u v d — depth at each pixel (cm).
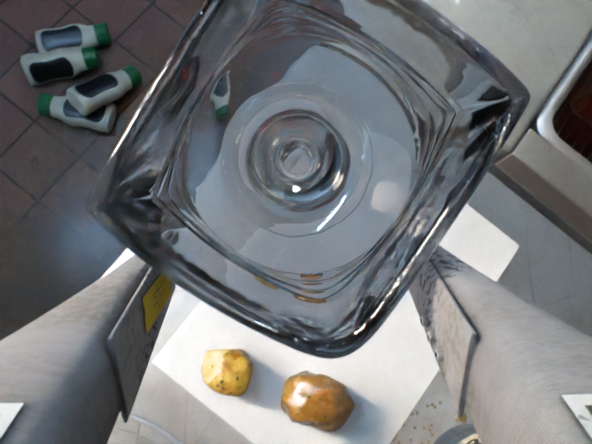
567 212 41.3
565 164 40.1
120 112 128.7
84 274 120.3
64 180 123.9
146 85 130.9
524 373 7.8
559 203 41.0
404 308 36.3
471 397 9.1
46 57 121.5
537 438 6.8
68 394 7.6
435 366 35.8
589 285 38.5
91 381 8.2
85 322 9.2
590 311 38.1
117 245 122.3
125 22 133.5
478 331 9.1
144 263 11.8
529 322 9.0
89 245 121.5
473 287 10.3
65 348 8.4
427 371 35.6
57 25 131.1
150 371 33.5
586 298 38.2
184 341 34.0
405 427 34.8
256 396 33.9
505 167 41.9
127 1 134.7
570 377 7.5
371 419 34.6
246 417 33.6
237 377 31.6
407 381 35.3
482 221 38.3
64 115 121.9
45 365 8.0
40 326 9.1
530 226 38.8
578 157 40.4
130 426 32.7
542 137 40.7
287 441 33.6
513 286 37.7
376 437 34.4
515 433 7.3
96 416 8.3
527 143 40.1
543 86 41.3
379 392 35.0
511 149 40.0
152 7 135.2
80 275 120.1
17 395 7.3
